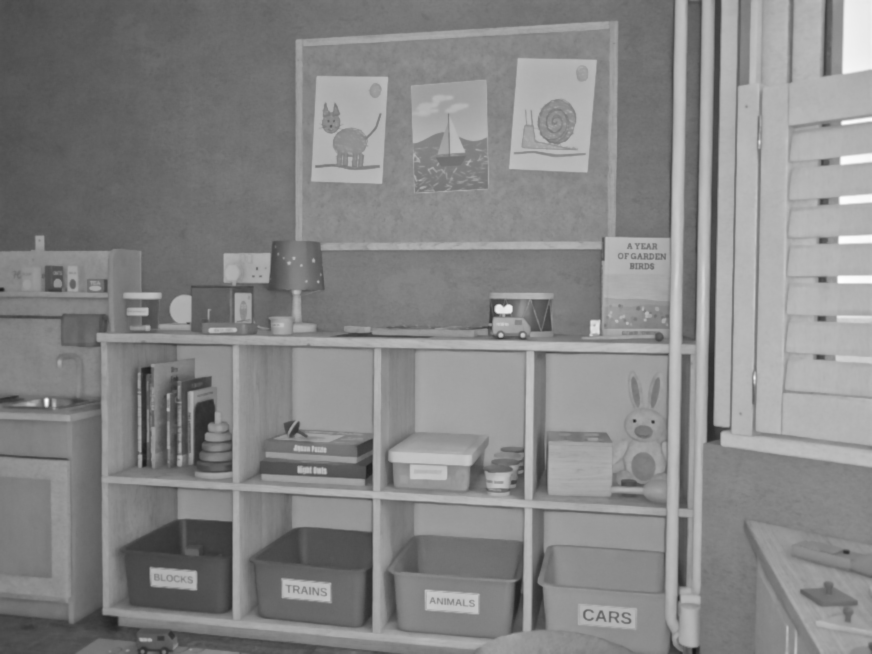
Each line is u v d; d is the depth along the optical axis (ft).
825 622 3.492
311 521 7.971
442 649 6.682
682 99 5.699
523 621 6.415
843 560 4.230
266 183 8.048
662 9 7.246
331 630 6.731
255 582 7.200
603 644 5.906
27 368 8.535
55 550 7.246
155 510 7.853
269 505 7.470
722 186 5.422
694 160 7.233
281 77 7.981
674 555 5.811
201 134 8.169
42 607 7.431
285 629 6.812
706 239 5.695
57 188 8.514
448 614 6.605
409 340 6.490
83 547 7.422
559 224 7.443
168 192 8.262
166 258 8.290
